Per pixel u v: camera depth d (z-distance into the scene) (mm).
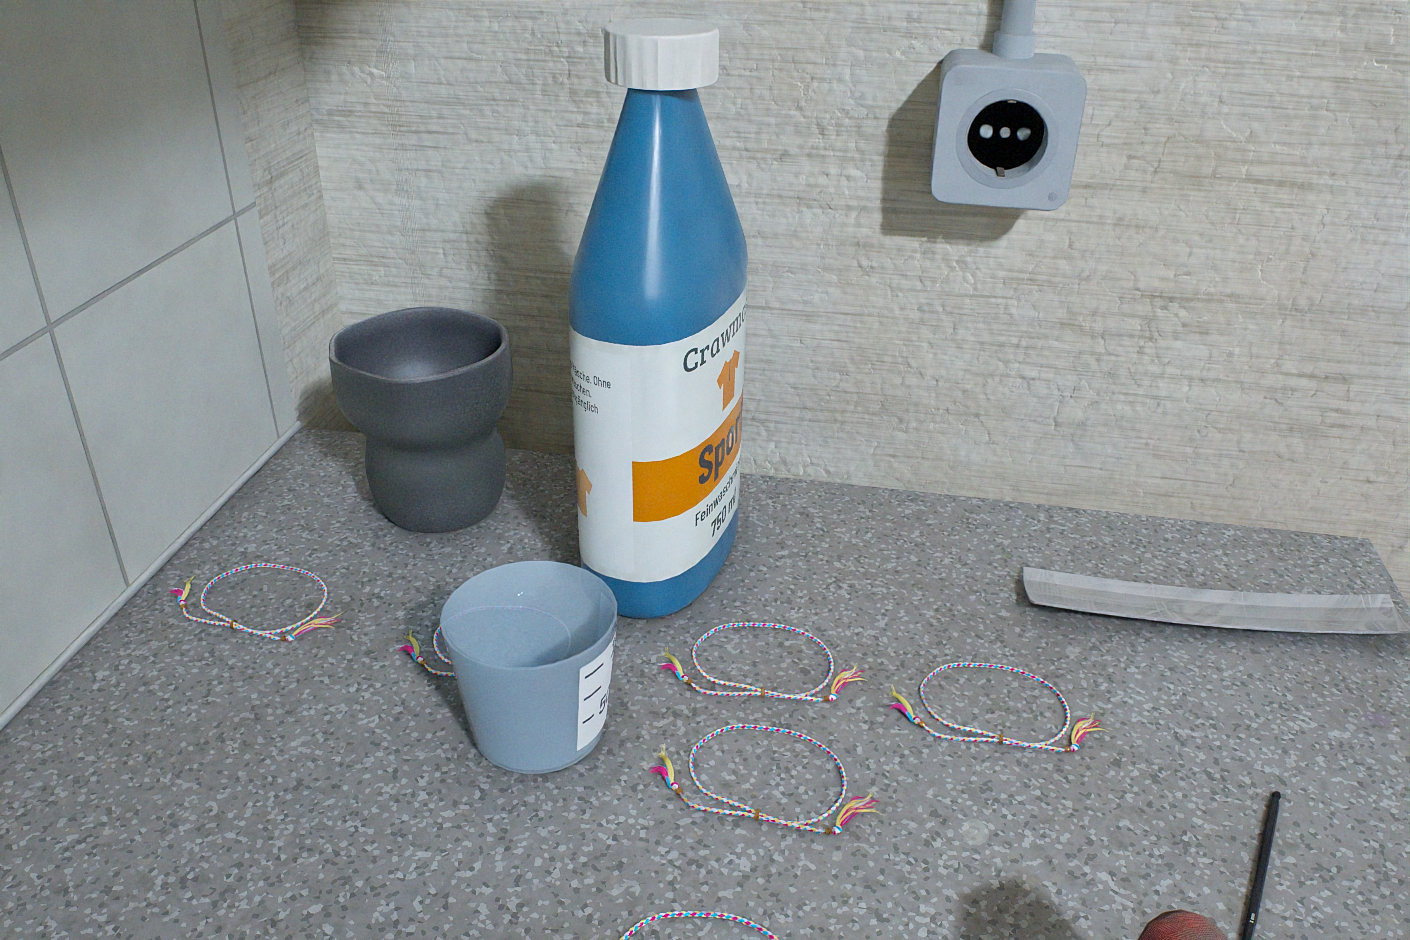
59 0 447
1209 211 598
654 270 440
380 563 561
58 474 478
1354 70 550
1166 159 588
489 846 410
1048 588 542
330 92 651
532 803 428
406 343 599
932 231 631
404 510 570
